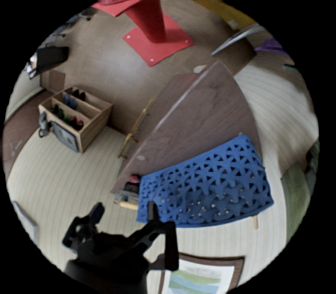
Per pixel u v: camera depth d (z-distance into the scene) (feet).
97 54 1.357
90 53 1.238
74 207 1.246
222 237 0.596
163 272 0.555
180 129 0.384
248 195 0.206
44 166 1.051
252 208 0.164
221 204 0.268
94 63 1.584
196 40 1.122
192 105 0.301
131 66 1.878
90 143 2.489
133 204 1.122
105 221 1.558
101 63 1.651
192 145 0.444
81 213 1.285
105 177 2.296
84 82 2.028
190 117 0.338
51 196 0.891
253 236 0.276
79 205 1.374
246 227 0.439
